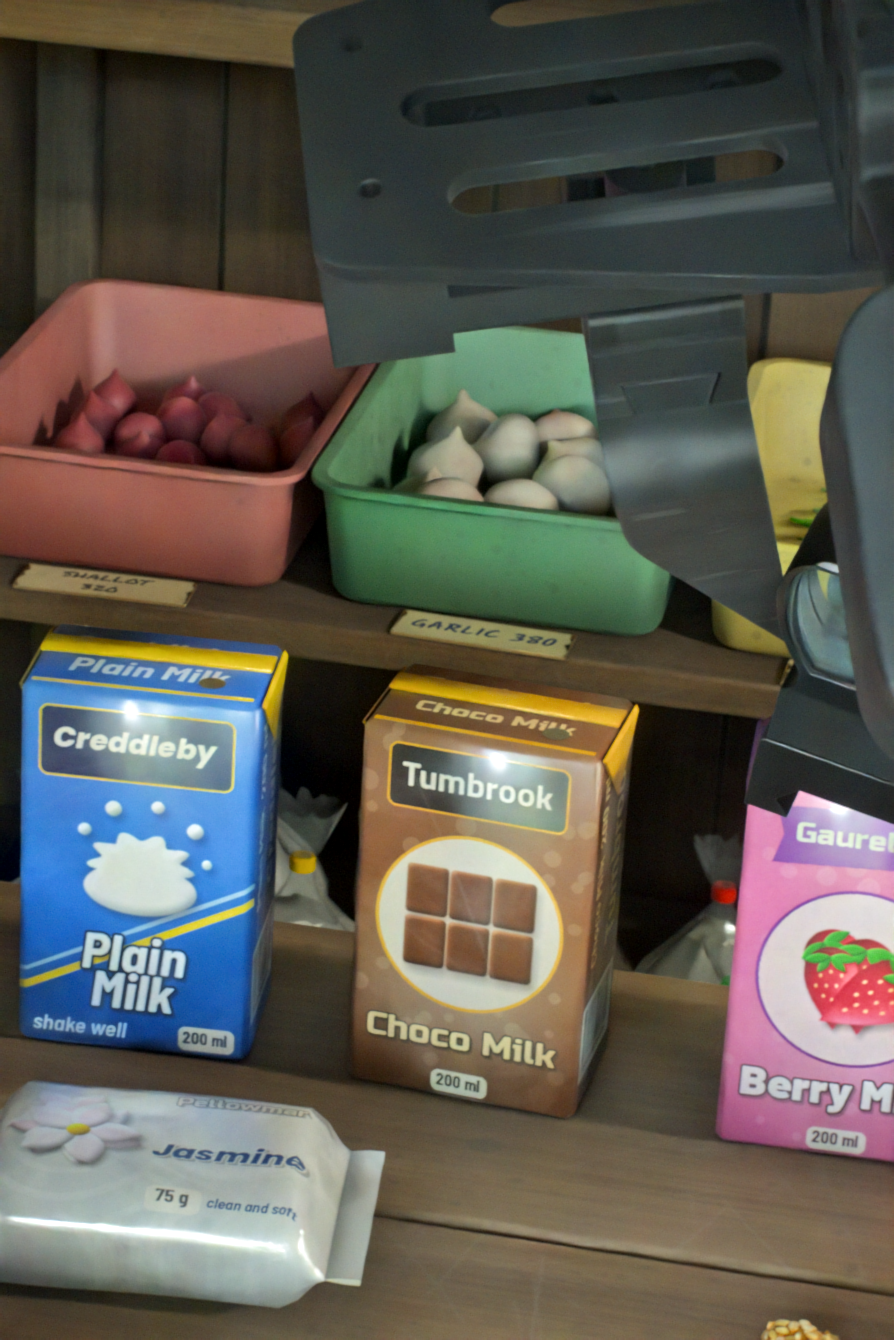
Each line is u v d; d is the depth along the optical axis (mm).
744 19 435
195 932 925
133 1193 829
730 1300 854
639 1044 961
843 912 887
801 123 424
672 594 2095
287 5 1888
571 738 891
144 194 2425
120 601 2040
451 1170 899
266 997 966
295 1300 830
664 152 424
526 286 416
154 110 2400
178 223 2428
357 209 422
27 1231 827
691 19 436
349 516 2025
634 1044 961
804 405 2258
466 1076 925
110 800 913
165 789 910
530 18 1893
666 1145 916
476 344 2285
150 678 909
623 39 435
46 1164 836
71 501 2055
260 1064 940
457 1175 897
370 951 919
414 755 894
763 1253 873
